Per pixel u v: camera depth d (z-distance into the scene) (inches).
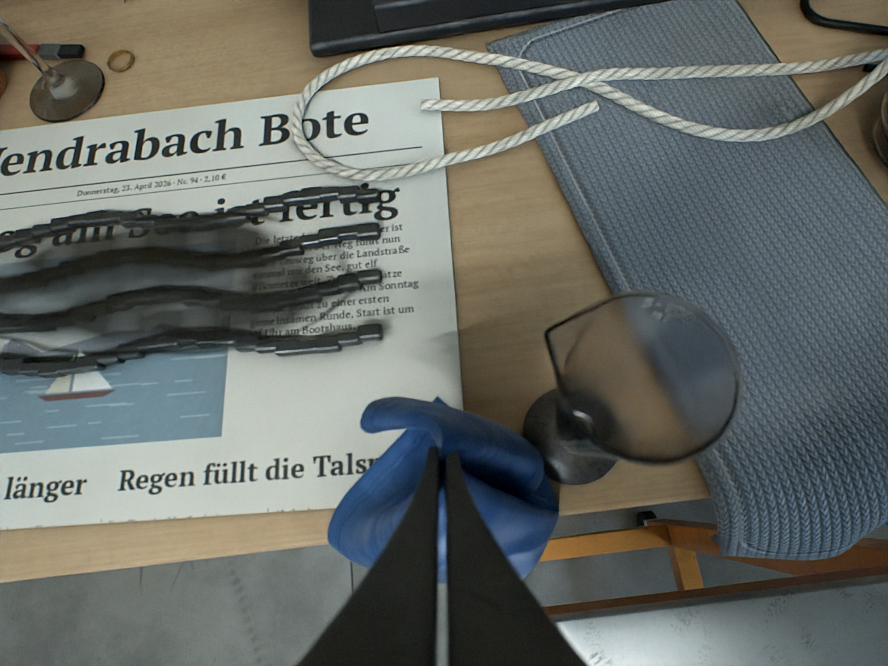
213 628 41.61
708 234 11.26
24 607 43.36
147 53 14.60
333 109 13.23
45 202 13.07
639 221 11.47
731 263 11.01
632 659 11.50
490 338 11.03
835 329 10.37
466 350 10.99
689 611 11.71
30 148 13.70
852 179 11.42
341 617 3.45
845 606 11.47
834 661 11.16
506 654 3.12
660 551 40.63
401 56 13.67
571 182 11.93
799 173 11.55
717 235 11.24
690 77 12.52
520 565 8.86
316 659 3.08
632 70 12.34
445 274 11.47
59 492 10.64
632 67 12.87
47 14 15.50
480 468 7.93
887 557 15.07
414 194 12.20
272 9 14.73
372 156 12.65
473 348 10.99
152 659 41.26
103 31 15.05
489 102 12.70
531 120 12.58
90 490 10.60
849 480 9.31
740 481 9.44
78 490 10.62
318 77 13.31
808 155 11.68
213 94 13.90
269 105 13.45
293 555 42.87
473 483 7.05
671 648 11.51
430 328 11.09
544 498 9.75
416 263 11.62
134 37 14.86
